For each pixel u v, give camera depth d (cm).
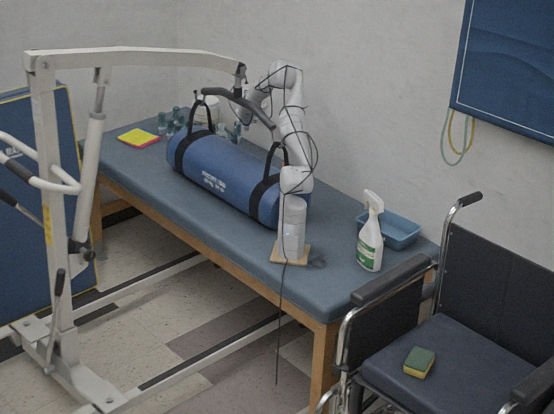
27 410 341.5
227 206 358.4
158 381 336.5
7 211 365.3
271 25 378.9
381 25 335.5
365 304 281.7
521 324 286.2
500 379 278.2
